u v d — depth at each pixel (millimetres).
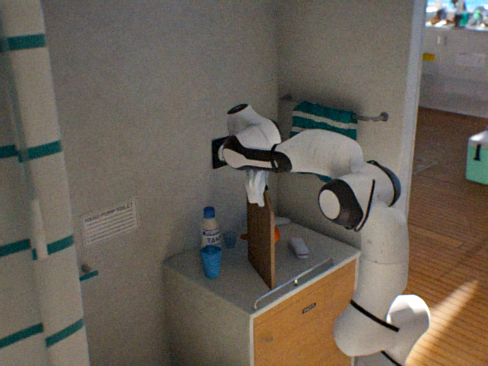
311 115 2091
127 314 2043
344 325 1364
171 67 1908
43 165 898
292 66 2203
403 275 1335
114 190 1873
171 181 2029
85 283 1886
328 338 2149
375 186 1343
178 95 1957
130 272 2004
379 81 1939
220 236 2060
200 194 2142
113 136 1820
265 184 1878
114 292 1978
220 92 2085
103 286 1939
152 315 2128
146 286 2072
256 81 2198
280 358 1962
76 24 1646
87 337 1948
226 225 2283
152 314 2126
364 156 2068
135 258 2004
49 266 944
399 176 1986
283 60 2229
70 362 1021
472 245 3842
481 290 3343
